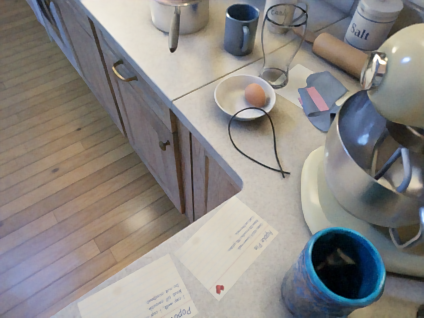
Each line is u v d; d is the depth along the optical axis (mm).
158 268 504
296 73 783
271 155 638
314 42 795
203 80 764
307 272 352
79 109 1939
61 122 1876
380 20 753
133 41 849
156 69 784
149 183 1644
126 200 1585
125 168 1695
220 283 493
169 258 514
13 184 1627
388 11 735
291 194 587
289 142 658
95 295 480
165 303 475
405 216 402
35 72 2128
